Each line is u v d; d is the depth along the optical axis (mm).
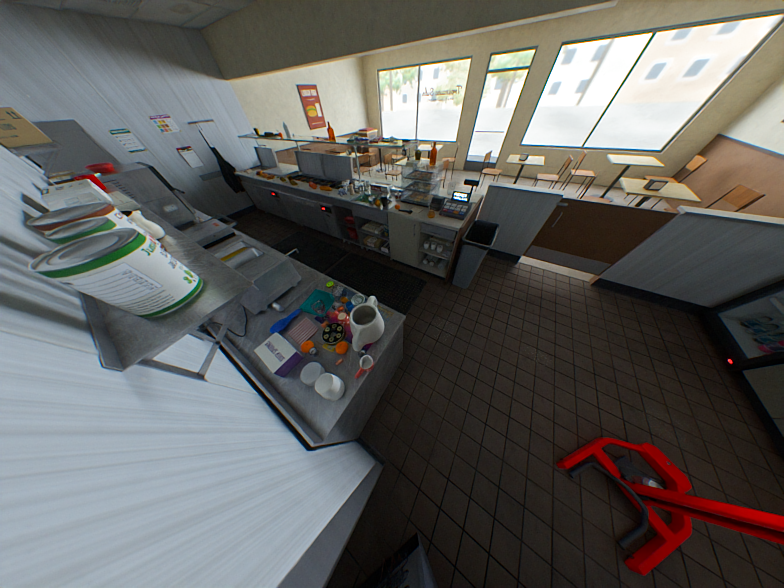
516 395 1531
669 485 1127
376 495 1190
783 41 2578
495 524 1086
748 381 1461
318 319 1119
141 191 1746
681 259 1734
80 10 2111
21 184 964
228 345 955
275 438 558
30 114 2139
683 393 1479
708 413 1385
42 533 156
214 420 434
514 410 1461
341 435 903
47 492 177
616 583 940
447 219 1899
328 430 743
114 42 2378
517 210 2202
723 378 1536
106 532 181
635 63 3261
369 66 5348
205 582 199
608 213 1795
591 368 1643
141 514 209
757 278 1566
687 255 1696
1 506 154
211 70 3117
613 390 1519
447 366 1721
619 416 1400
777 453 1224
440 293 2343
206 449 348
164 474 261
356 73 5333
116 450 245
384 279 2559
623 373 1602
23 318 315
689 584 929
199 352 712
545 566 983
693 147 3466
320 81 4608
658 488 987
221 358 825
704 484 1149
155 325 437
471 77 4406
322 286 1317
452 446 1333
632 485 1070
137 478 235
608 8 3057
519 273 2515
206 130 3325
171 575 186
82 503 186
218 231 1543
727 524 759
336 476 624
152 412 334
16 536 147
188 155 3254
